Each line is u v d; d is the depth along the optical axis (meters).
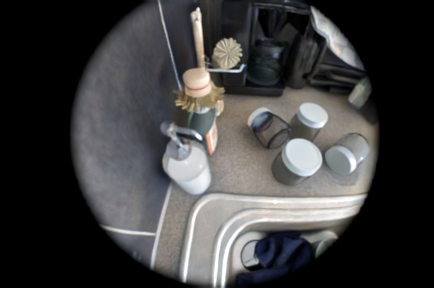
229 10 0.293
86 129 0.106
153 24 0.188
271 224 0.274
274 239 0.339
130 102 0.165
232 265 0.317
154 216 0.232
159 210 0.251
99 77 0.115
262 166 0.328
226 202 0.276
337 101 0.485
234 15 0.301
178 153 0.185
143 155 0.200
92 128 0.113
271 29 0.359
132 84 0.165
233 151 0.355
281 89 0.460
